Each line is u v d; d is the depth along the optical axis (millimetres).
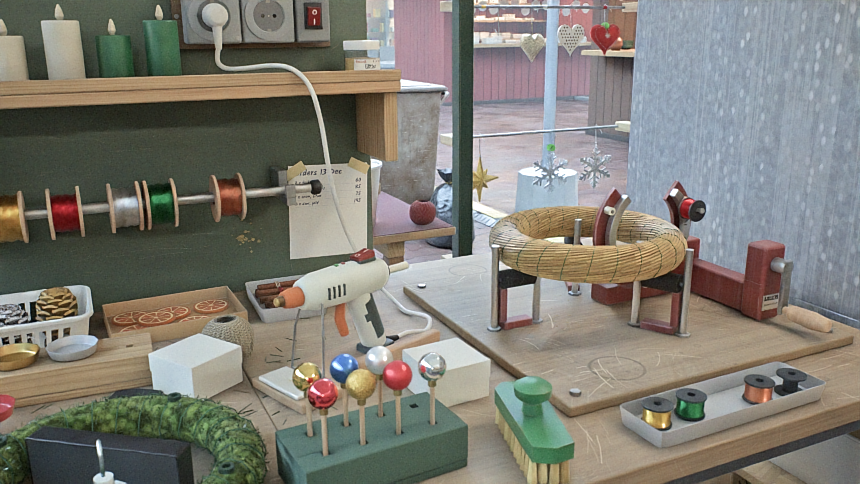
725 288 1225
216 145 1281
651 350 1063
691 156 1485
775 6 1271
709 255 1474
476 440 863
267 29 1221
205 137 1270
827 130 1212
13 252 1187
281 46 1279
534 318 1164
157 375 978
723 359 1032
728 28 1366
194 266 1314
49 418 817
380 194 2151
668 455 830
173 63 1118
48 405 951
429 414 819
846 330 1166
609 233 1185
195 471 806
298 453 746
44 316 1146
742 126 1364
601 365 1017
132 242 1260
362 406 753
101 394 979
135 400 855
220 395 974
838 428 1004
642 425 860
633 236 1221
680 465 834
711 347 1071
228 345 1001
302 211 1373
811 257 1267
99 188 1219
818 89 1218
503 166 7166
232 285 1351
